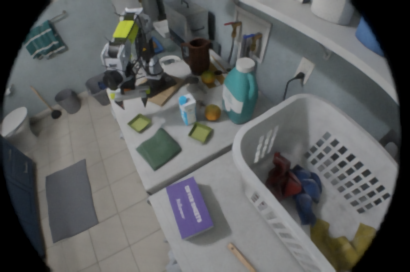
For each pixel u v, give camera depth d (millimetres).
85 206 1552
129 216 1513
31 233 1213
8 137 1567
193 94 938
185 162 720
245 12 869
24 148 1870
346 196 613
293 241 426
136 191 1638
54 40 1612
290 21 406
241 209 612
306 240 321
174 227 587
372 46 320
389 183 415
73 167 1779
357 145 480
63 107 2092
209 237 566
